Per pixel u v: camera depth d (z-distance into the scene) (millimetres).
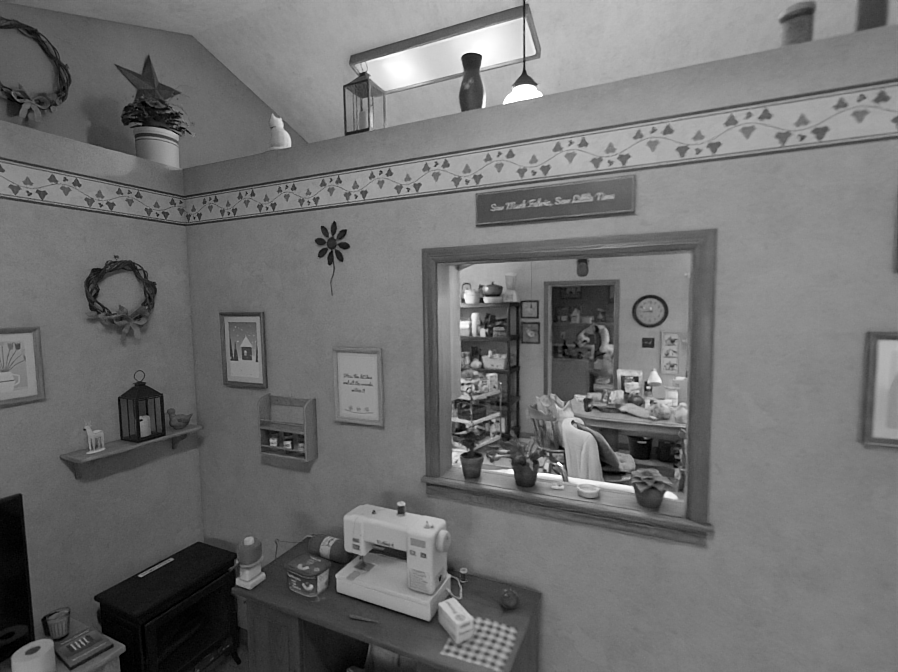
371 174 1936
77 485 2019
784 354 1373
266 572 1883
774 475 1408
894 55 1220
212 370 2449
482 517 1839
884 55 1229
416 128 1831
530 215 1646
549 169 1623
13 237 1802
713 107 1401
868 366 1275
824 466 1353
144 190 2253
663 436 4456
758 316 1394
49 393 1919
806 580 1393
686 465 1553
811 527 1378
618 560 1626
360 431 2064
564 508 1682
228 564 2274
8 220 1788
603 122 1536
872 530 1317
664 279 5284
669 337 5298
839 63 1269
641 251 1516
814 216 1318
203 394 2494
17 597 1625
